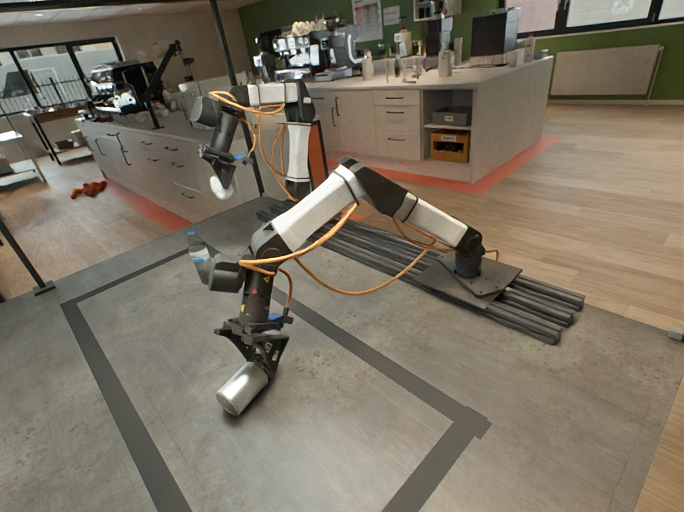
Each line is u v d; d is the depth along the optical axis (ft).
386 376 2.420
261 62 19.217
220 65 34.786
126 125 12.611
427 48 14.784
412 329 2.763
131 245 11.147
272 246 2.208
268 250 2.184
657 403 2.012
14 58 25.491
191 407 2.420
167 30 30.942
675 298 6.185
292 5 29.410
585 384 2.171
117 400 2.558
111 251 10.968
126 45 29.293
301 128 3.967
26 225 14.128
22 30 25.036
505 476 1.800
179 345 2.970
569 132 14.861
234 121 3.408
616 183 10.259
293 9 29.524
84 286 4.031
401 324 2.826
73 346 3.147
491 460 1.874
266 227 2.328
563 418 2.012
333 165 15.390
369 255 3.592
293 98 3.785
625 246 7.649
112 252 10.897
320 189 2.256
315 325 2.952
